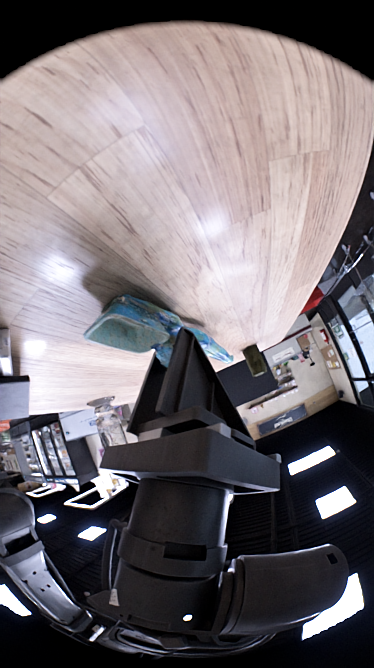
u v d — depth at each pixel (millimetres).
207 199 76
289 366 5993
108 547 91
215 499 81
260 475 80
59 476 3757
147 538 62
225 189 73
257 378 2879
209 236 101
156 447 86
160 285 129
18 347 118
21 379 115
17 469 5754
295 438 5482
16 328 100
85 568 2013
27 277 73
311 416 5436
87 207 59
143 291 127
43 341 128
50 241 64
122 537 67
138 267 104
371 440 3222
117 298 116
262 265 149
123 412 4171
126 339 136
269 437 5797
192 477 85
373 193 867
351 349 3623
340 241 1684
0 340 87
